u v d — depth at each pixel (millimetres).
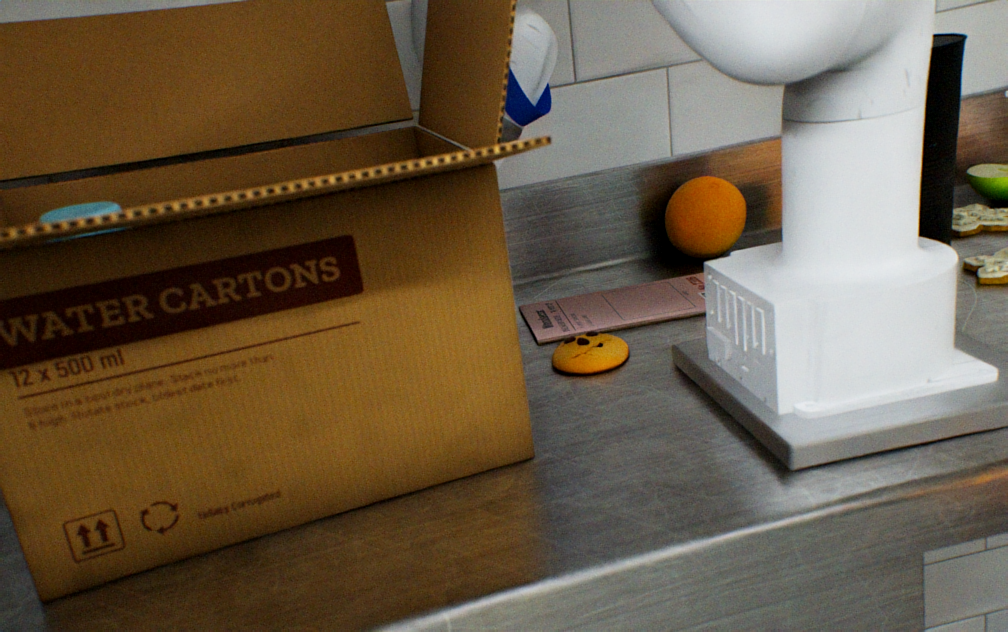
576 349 742
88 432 521
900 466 555
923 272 585
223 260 515
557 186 948
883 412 581
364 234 535
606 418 657
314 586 517
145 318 512
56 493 526
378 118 731
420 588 501
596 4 925
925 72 563
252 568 542
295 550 553
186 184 698
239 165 705
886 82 551
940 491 539
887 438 567
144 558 553
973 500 547
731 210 918
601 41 938
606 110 962
